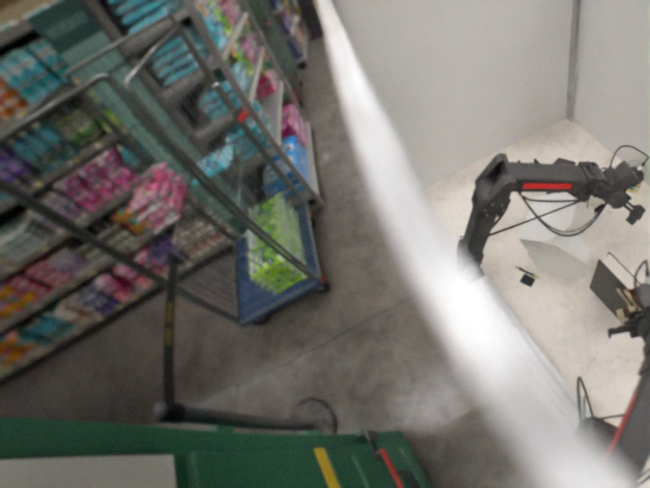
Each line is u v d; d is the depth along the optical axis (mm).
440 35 849
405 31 774
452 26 853
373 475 760
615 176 790
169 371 591
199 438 325
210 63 1129
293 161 1962
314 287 1576
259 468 397
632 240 1076
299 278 1558
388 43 765
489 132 1236
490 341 101
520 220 1121
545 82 1247
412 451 1145
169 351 634
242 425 764
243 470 356
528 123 1345
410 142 1025
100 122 829
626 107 1137
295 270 1417
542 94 1282
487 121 1192
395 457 977
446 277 119
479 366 94
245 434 445
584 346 846
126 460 166
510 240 1068
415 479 973
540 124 1398
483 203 661
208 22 1115
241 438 426
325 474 571
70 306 956
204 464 286
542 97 1294
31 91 513
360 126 169
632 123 1152
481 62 1002
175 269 847
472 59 973
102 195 946
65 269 864
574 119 1463
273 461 447
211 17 1139
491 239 1068
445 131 1094
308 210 1883
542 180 682
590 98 1288
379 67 792
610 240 1076
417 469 1056
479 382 91
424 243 128
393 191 145
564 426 82
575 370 801
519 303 927
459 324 103
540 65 1171
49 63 539
